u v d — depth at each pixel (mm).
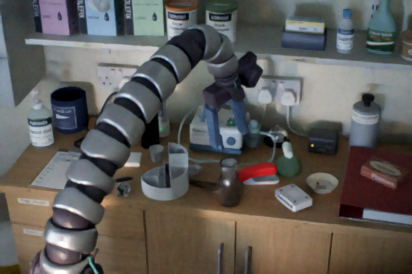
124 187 2196
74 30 2308
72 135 2501
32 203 2282
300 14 2248
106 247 2298
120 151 1631
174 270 2275
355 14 2202
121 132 1638
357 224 2011
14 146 2812
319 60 2062
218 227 2142
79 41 2234
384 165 2120
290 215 2061
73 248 1582
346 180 2107
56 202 1609
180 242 2209
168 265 2270
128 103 1661
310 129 2446
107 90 2572
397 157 2212
